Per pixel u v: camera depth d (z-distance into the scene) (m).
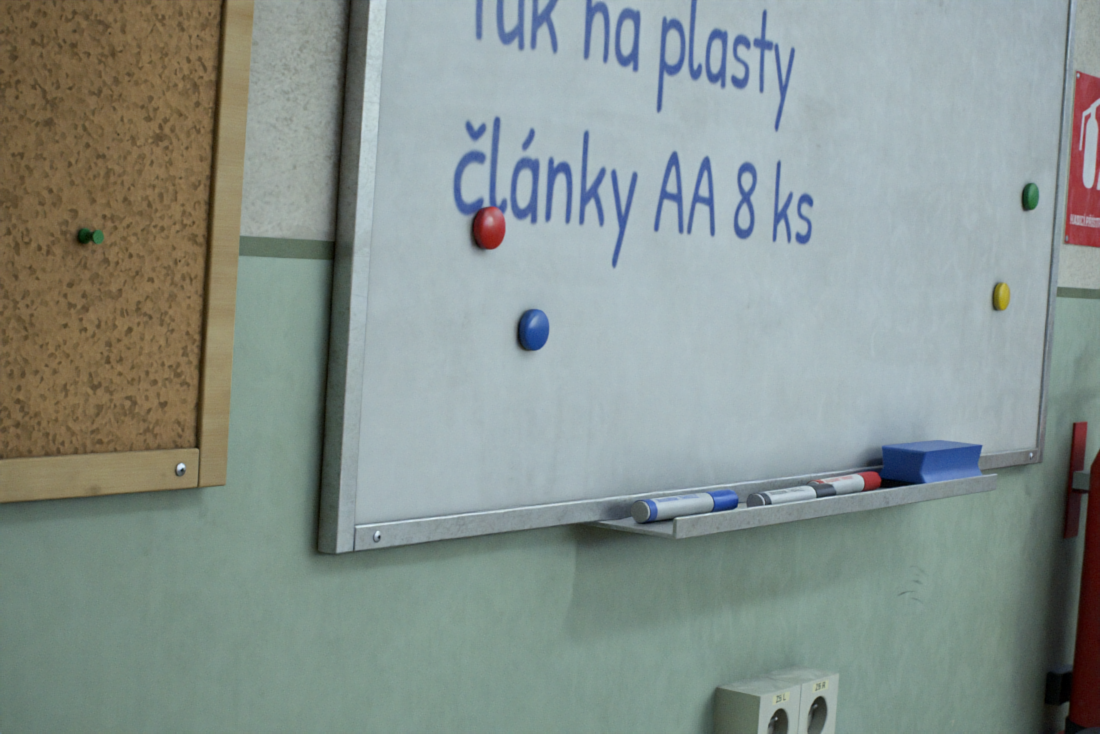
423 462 1.355
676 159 1.579
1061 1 2.200
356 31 1.269
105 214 1.108
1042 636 2.358
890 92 1.874
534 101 1.421
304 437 1.276
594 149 1.486
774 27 1.687
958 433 2.069
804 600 1.853
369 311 1.296
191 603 1.206
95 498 1.136
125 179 1.117
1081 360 2.380
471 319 1.384
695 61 1.590
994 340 2.124
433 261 1.345
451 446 1.379
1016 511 2.254
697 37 1.589
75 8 1.076
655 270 1.569
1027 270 2.182
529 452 1.454
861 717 1.975
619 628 1.599
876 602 1.978
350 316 1.276
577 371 1.494
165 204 1.144
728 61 1.631
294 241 1.252
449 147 1.348
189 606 1.205
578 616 1.549
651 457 1.589
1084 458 2.407
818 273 1.788
